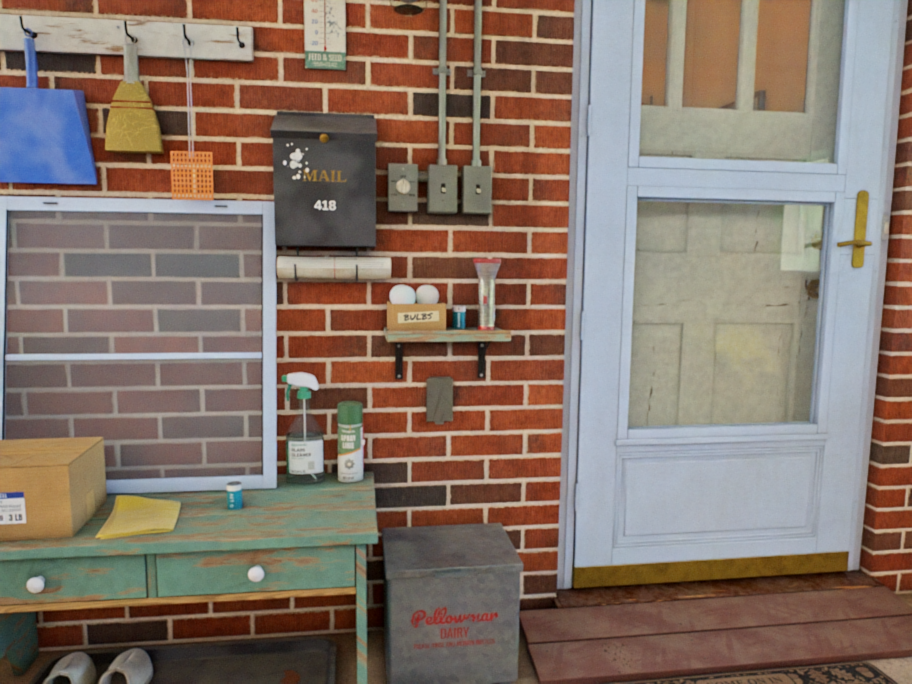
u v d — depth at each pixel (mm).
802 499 2039
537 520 1888
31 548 1287
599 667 1658
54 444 1456
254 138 1661
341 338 1748
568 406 1908
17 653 1612
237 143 1657
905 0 1902
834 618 1866
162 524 1389
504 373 1821
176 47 1591
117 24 1567
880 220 1964
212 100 1634
